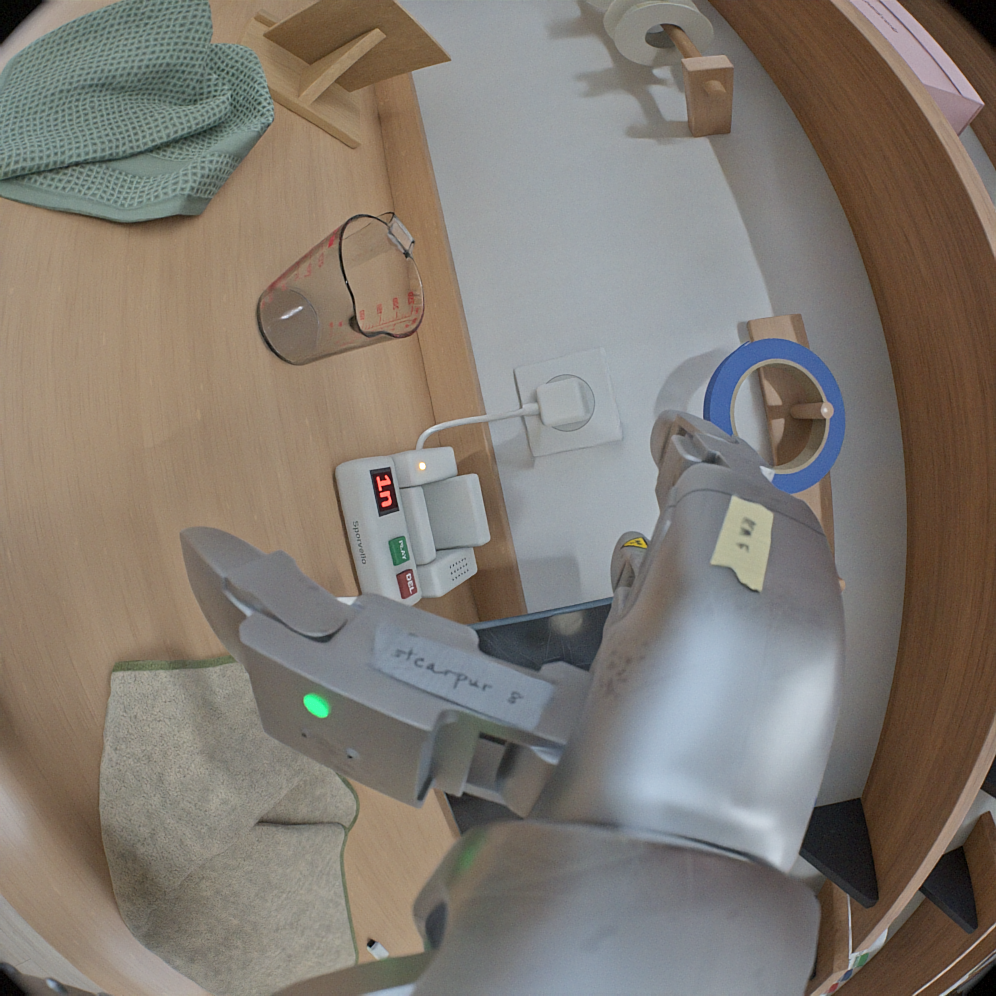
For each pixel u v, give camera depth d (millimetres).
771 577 57
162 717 153
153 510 181
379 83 381
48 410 127
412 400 411
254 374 249
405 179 400
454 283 408
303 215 290
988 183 143
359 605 81
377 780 67
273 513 255
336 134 318
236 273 234
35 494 120
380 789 68
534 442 412
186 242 195
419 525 331
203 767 160
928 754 203
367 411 350
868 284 269
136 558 168
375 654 67
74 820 95
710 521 68
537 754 60
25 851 59
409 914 270
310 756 71
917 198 140
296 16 181
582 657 308
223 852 153
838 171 229
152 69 107
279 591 75
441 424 422
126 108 116
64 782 100
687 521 71
